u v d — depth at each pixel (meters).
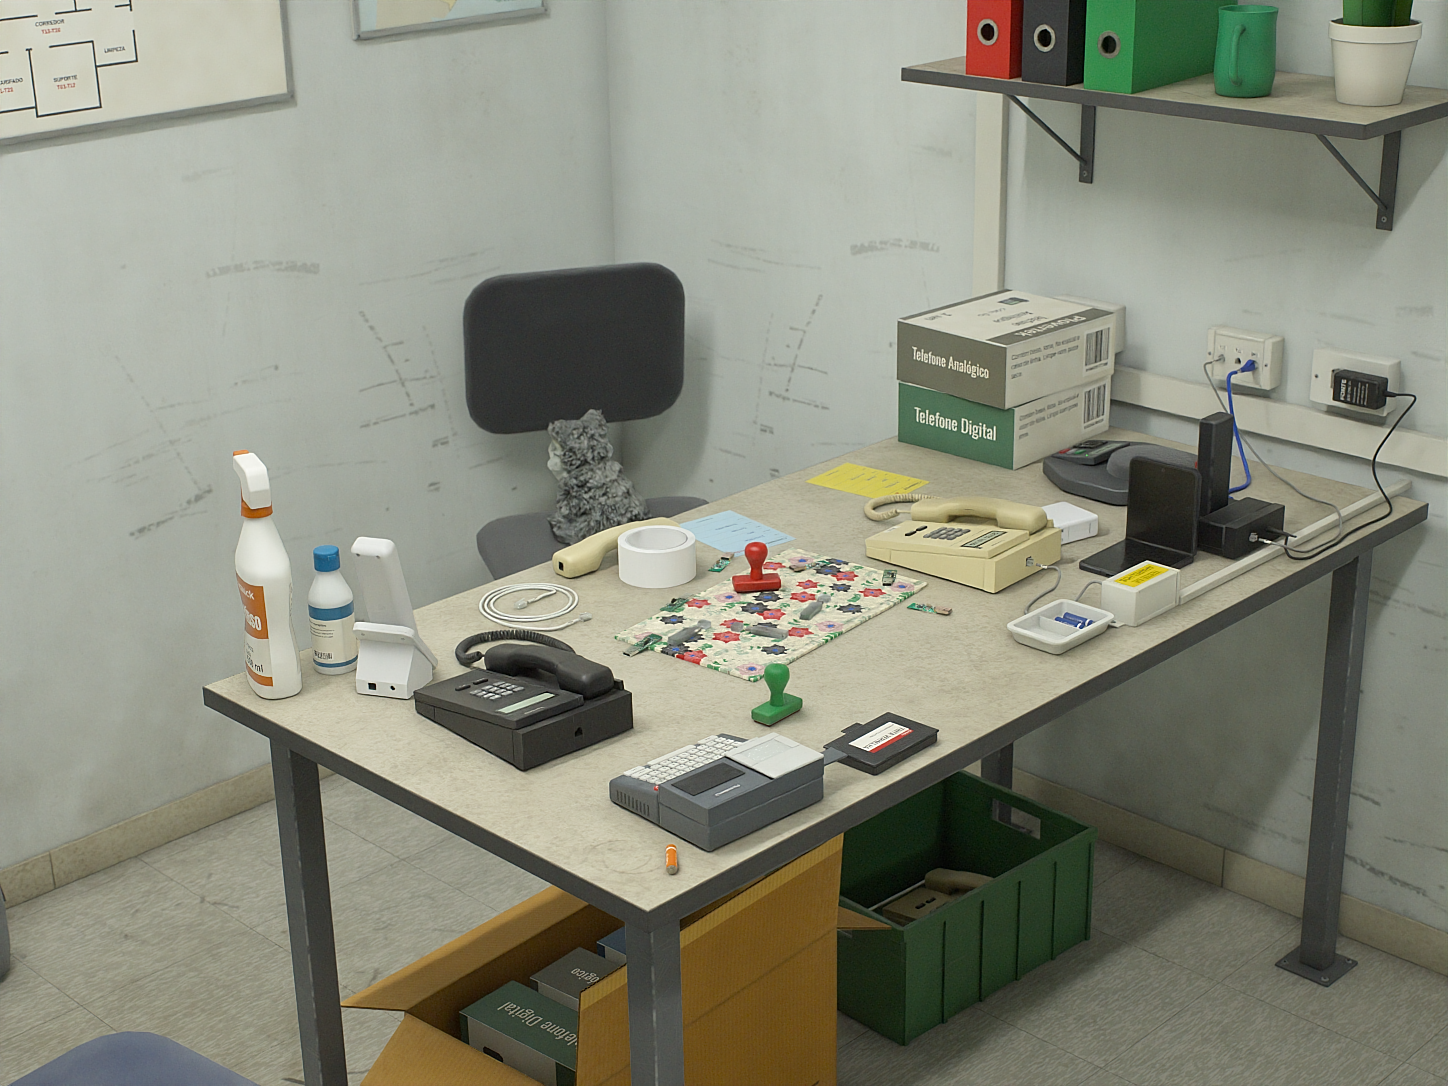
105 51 3.285
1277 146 3.093
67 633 3.489
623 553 2.796
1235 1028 3.142
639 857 2.136
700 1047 2.715
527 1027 2.727
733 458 4.069
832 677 2.523
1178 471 2.815
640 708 2.455
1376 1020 3.154
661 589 2.786
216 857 3.670
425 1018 2.758
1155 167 3.246
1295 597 3.275
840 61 3.624
